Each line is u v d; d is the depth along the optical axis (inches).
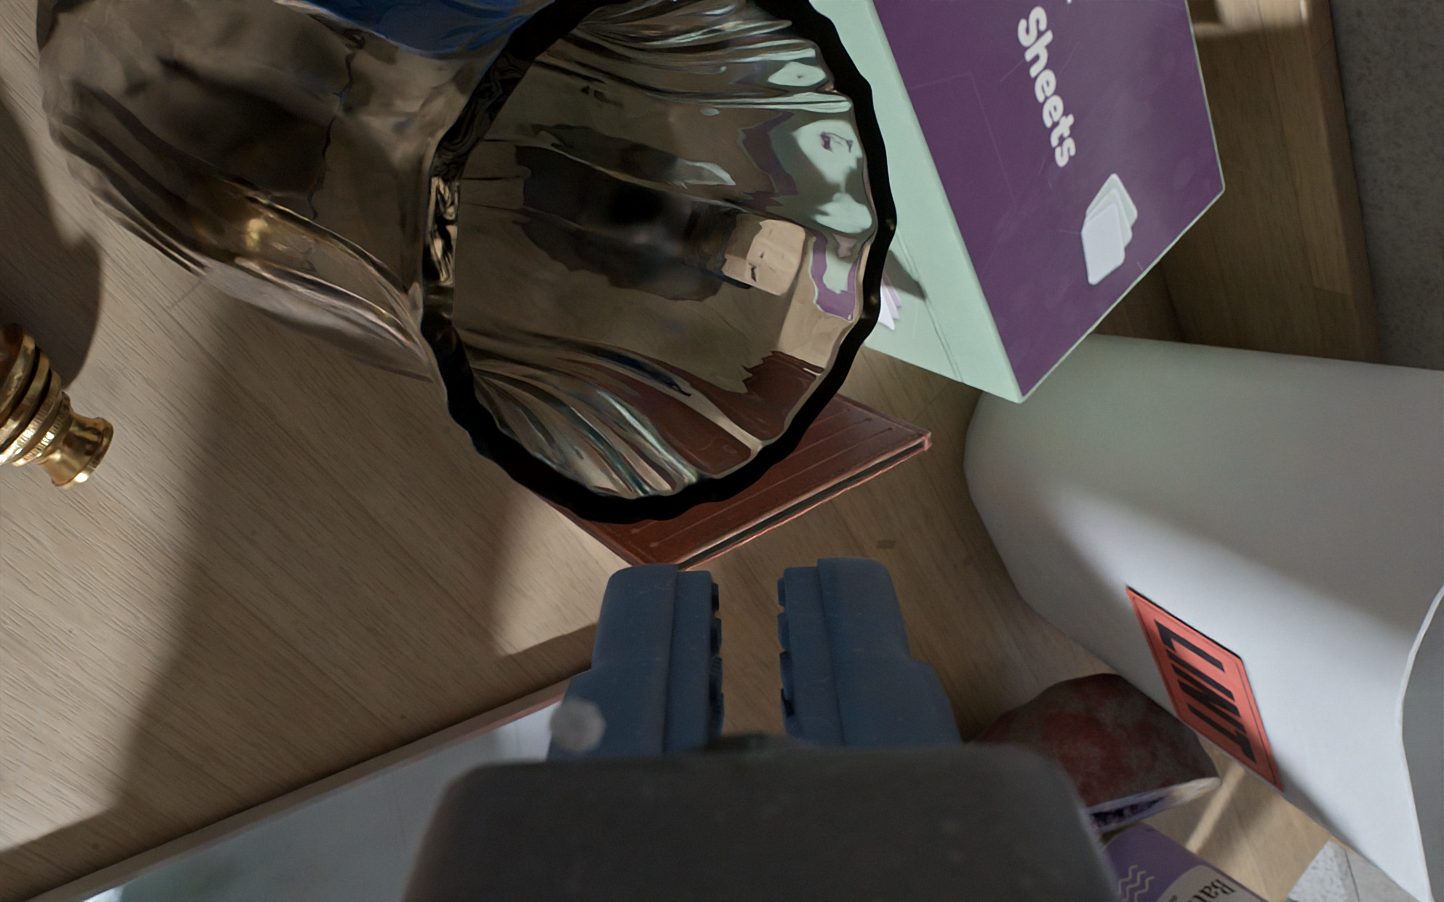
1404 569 13.53
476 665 15.74
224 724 13.94
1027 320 14.70
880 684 3.88
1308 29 15.86
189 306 12.25
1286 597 14.56
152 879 13.55
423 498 14.51
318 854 14.72
